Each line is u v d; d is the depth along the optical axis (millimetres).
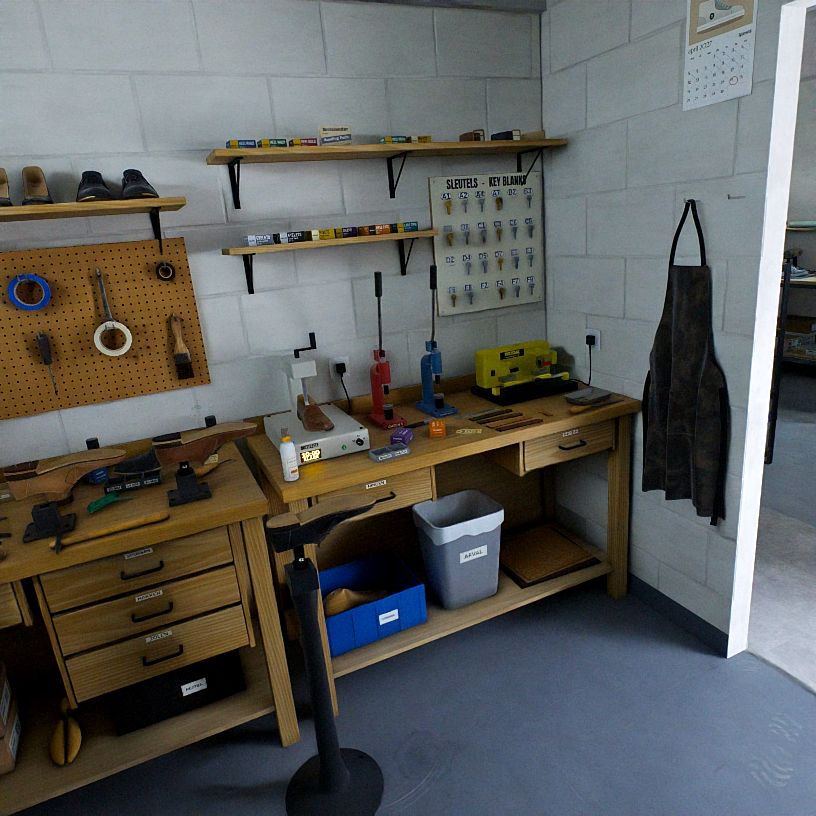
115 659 1684
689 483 2183
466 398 2550
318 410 2105
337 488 1864
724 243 1893
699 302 1975
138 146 1955
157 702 1915
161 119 1965
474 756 1899
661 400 2185
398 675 2269
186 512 1697
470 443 2037
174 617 1728
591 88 2268
